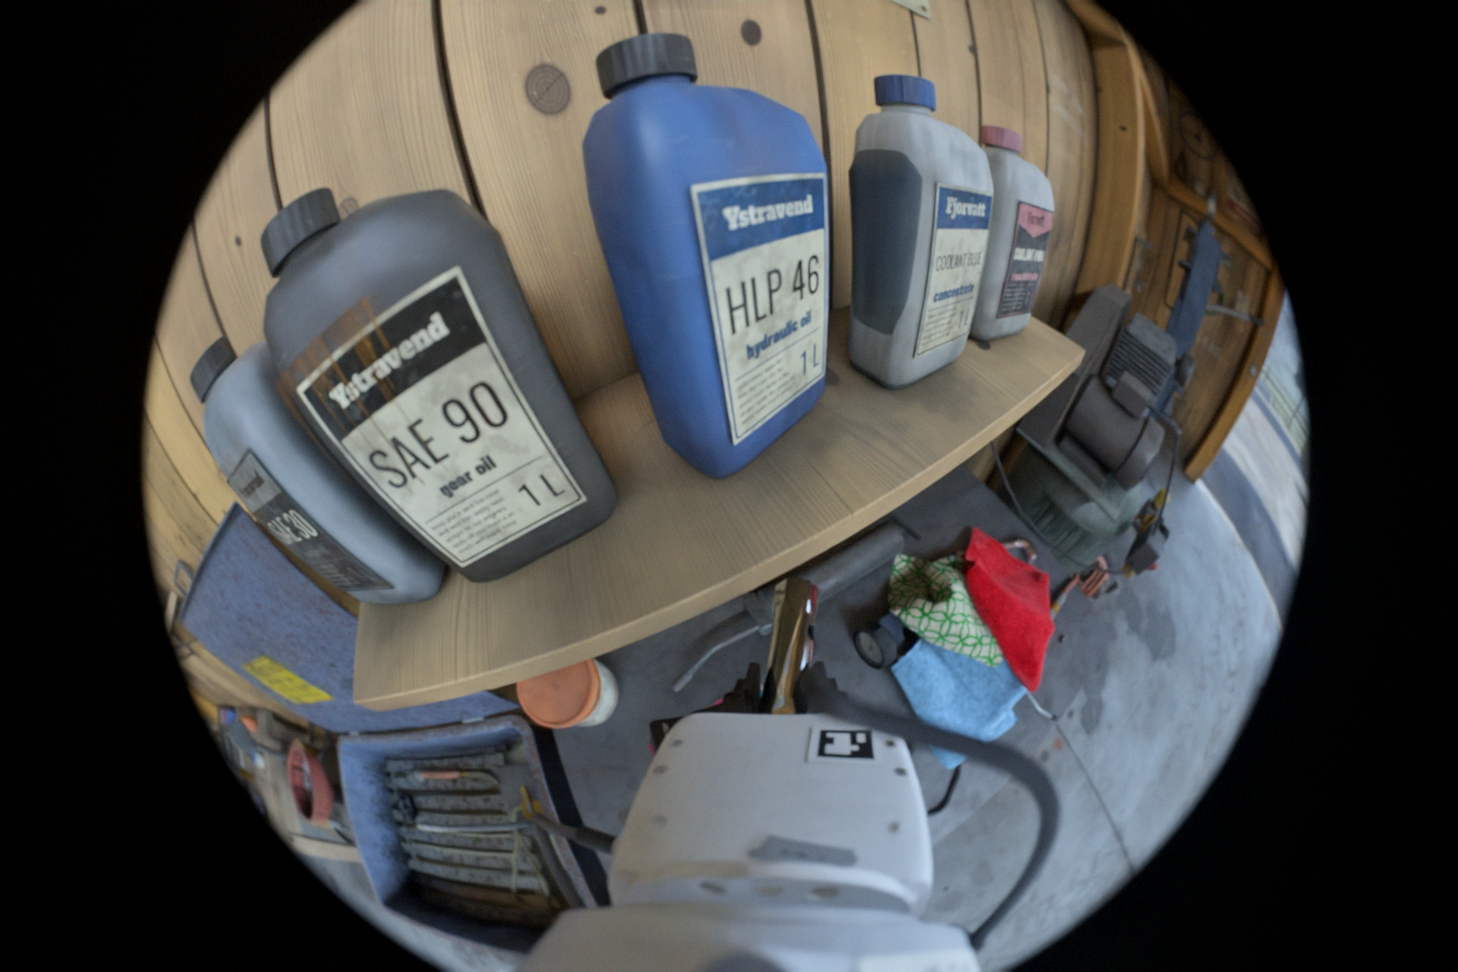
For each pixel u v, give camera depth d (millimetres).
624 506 191
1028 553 484
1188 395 1023
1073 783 448
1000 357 249
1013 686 328
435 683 118
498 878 228
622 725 421
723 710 143
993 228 188
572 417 138
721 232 103
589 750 390
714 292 115
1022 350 256
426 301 73
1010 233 181
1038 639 331
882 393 230
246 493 53
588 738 404
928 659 382
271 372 55
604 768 369
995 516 572
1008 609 375
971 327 261
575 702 366
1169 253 745
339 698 238
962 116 211
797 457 199
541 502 142
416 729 631
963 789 264
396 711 314
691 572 158
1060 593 408
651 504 189
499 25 61
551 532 156
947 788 274
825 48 144
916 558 548
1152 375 342
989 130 137
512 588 159
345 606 268
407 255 62
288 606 143
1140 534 373
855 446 199
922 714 338
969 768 285
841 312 330
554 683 385
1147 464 295
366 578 116
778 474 192
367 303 61
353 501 103
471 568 140
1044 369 232
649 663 493
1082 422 427
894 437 200
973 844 475
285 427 63
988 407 207
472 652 133
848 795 66
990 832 484
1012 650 343
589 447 153
